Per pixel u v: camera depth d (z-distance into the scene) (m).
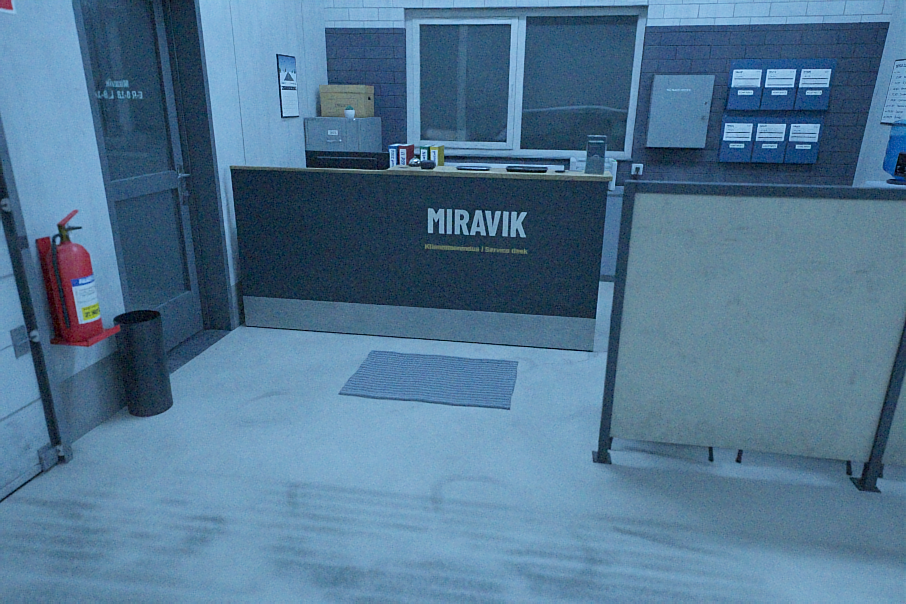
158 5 3.437
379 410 3.060
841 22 4.731
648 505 2.373
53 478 2.499
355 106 5.148
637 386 2.528
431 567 2.044
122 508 2.321
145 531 2.201
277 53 4.478
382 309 3.944
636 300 2.419
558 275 3.692
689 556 2.114
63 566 2.040
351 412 3.037
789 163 5.079
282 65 4.539
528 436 2.842
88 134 2.724
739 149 5.069
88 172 2.736
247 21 4.029
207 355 3.683
